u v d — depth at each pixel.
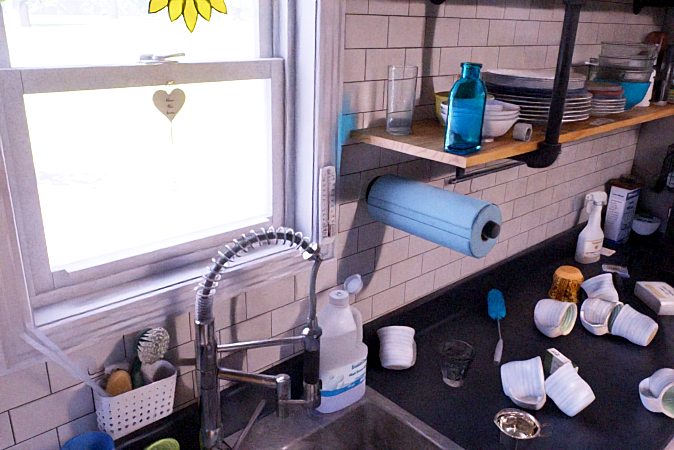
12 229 0.806
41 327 0.880
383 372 1.413
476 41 1.432
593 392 1.363
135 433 1.045
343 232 1.293
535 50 1.631
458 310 1.696
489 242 1.150
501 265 1.806
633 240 2.293
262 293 1.176
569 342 1.570
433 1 1.277
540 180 1.872
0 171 0.776
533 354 1.509
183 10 0.864
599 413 1.291
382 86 1.248
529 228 1.914
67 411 0.953
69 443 0.925
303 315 1.279
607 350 1.538
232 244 1.162
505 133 1.231
